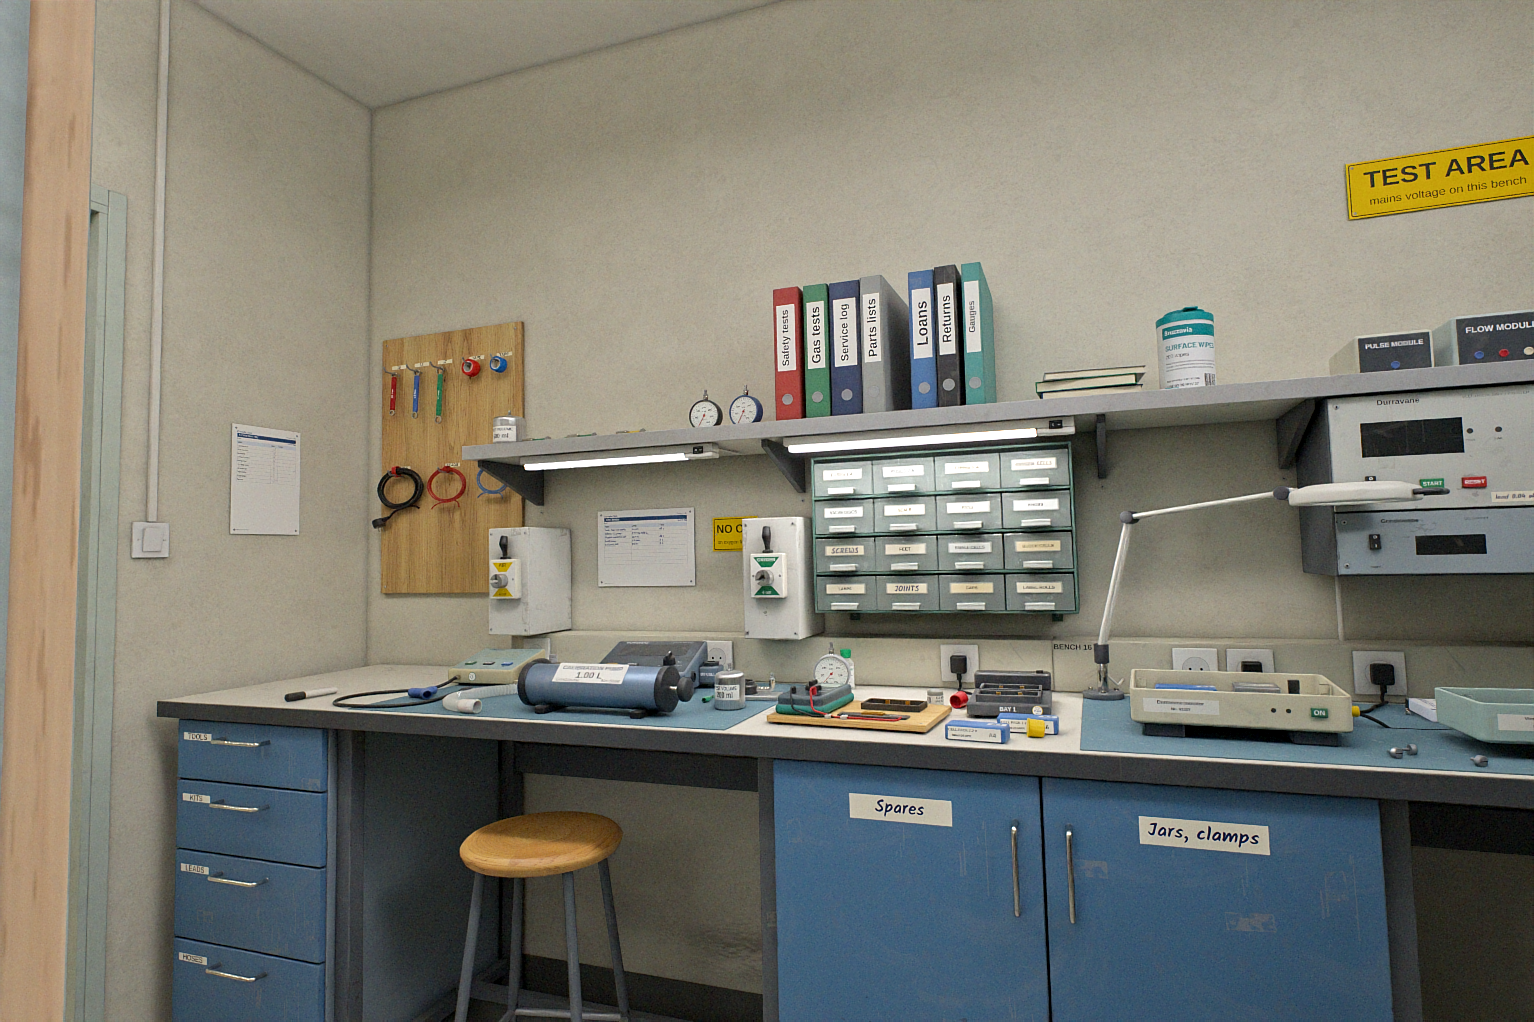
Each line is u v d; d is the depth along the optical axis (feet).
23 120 0.380
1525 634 5.434
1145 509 6.260
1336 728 4.216
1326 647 5.516
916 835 4.559
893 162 7.084
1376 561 4.938
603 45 8.116
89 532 6.379
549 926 7.847
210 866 6.389
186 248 7.208
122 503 6.640
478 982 6.999
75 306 0.396
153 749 6.774
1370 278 5.839
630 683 5.455
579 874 7.765
